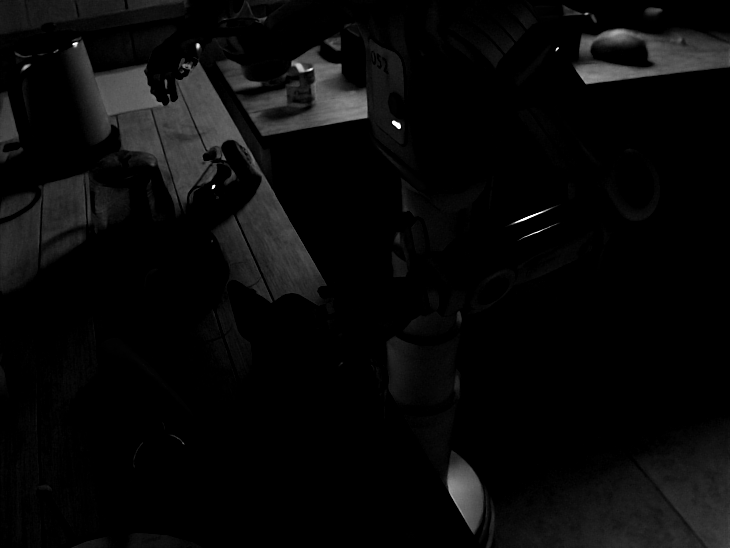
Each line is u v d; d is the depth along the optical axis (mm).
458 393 1176
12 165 1131
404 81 776
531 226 653
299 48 974
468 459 1673
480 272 613
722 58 1701
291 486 593
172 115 1282
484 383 1889
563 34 1597
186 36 746
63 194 1036
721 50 1763
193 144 1171
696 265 2173
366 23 792
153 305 805
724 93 1875
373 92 865
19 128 986
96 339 758
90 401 676
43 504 570
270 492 588
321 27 925
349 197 1709
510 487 1600
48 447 625
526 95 659
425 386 1107
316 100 1402
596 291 2124
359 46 1414
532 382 1888
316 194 1719
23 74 962
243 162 972
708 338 2016
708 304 2154
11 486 584
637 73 1563
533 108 669
